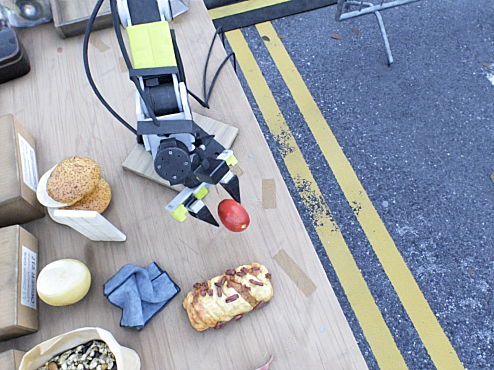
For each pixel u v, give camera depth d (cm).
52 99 95.6
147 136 59.9
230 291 67.3
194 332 68.7
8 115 80.6
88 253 76.1
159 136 60.4
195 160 65.9
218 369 65.7
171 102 60.2
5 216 74.5
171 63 60.7
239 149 87.7
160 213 80.1
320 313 70.0
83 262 75.2
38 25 109.0
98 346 59.5
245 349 67.2
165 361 66.4
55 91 96.9
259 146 88.0
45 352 55.6
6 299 64.1
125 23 60.5
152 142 60.4
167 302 70.8
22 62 96.7
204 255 75.6
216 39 105.4
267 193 82.1
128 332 68.8
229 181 70.2
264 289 68.3
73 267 68.1
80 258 75.6
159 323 69.5
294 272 73.7
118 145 88.6
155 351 67.2
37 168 84.9
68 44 105.1
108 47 104.4
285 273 73.7
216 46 104.1
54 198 73.4
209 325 67.1
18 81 98.7
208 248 76.3
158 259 75.3
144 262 75.0
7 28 98.0
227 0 239.3
